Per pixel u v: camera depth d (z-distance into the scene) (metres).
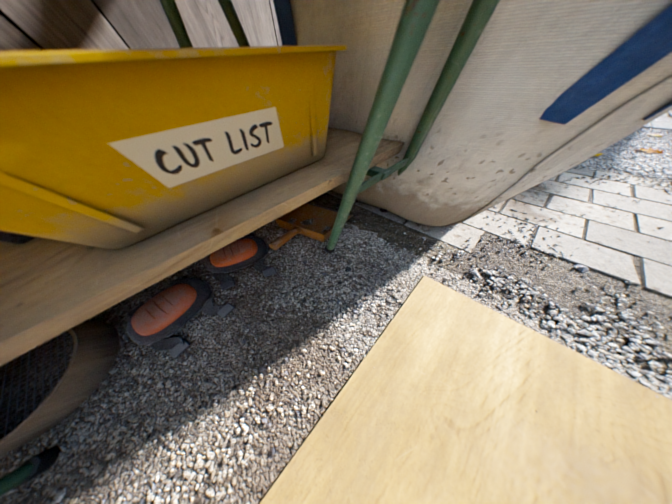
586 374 0.277
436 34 0.212
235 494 0.217
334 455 0.233
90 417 0.272
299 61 0.153
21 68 0.075
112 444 0.252
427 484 0.214
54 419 0.259
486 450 0.230
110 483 0.227
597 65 0.173
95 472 0.234
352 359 0.308
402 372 0.290
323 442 0.241
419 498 0.207
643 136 0.904
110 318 0.381
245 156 0.185
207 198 0.190
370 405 0.264
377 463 0.227
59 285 0.144
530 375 0.279
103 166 0.115
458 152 0.290
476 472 0.218
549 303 0.357
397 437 0.241
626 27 0.155
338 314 0.364
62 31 0.266
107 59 0.083
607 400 0.256
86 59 0.079
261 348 0.327
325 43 0.306
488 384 0.274
